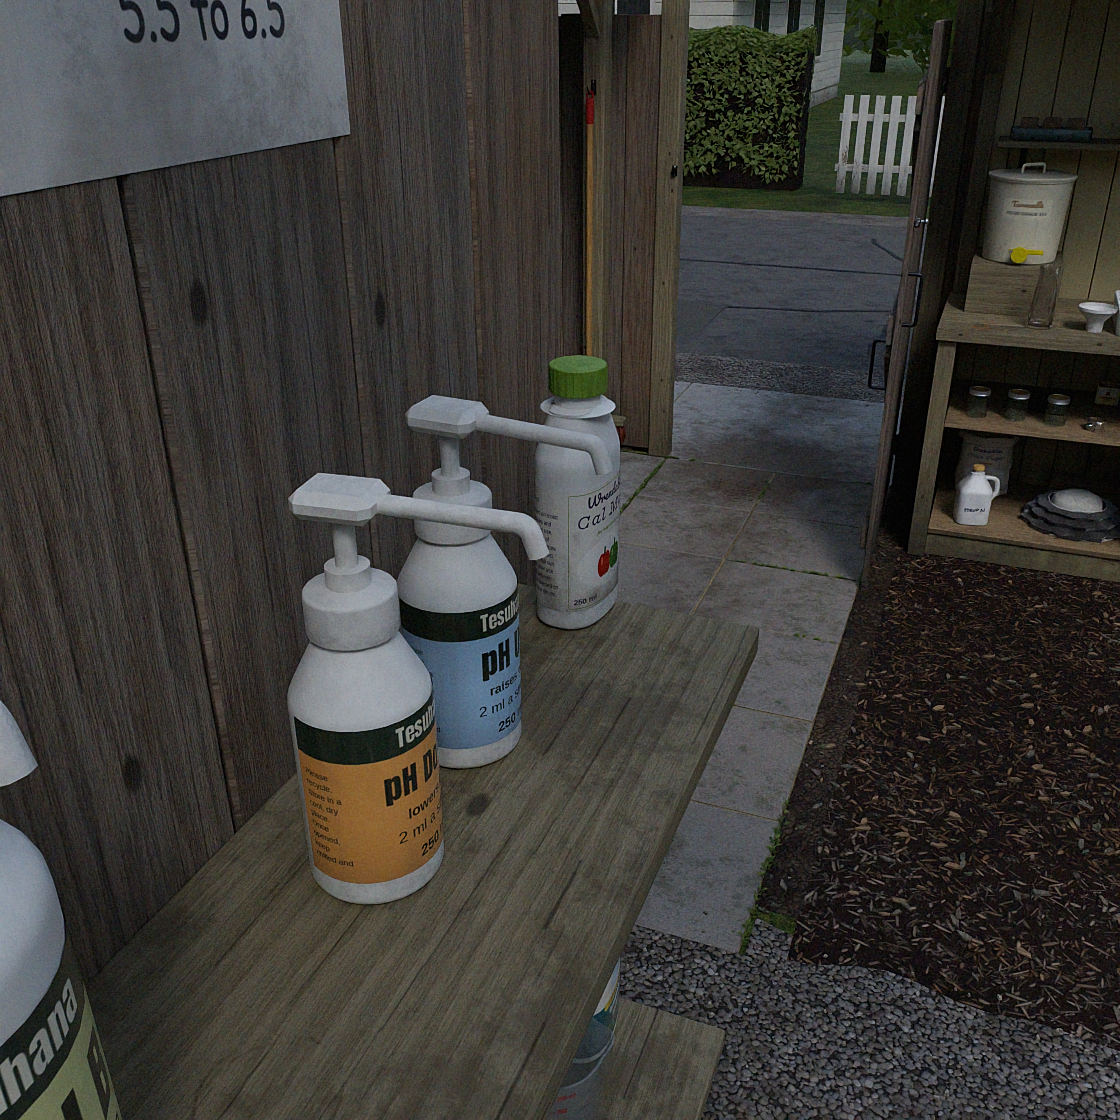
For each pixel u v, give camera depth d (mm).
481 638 523
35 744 393
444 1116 383
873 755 3001
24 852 272
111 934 448
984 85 3845
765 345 6702
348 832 452
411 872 469
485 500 512
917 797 2839
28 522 374
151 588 437
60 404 379
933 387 3817
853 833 2717
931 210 4167
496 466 737
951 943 2394
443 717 541
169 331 424
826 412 5569
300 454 520
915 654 3470
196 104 417
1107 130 3816
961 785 2882
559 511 644
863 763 2962
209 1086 394
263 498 498
